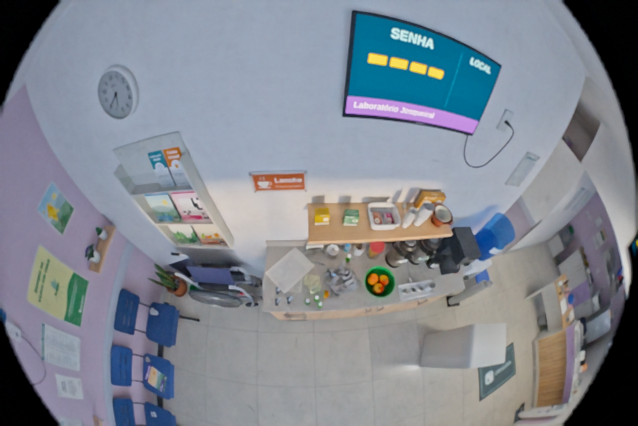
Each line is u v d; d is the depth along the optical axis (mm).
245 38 446
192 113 638
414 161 877
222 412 1268
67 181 694
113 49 306
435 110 592
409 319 1932
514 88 457
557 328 940
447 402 1234
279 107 665
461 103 548
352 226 1029
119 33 267
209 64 497
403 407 1314
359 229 1019
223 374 1549
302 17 406
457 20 329
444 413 1148
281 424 1257
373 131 754
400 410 1296
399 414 1266
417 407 1282
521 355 1275
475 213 1266
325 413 1350
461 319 1848
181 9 306
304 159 871
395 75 506
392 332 1860
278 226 1304
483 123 653
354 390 1500
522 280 2005
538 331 1384
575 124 1158
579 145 1202
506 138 689
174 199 990
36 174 352
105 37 242
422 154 840
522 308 1727
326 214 975
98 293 956
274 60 520
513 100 507
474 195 1085
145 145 699
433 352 1444
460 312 1904
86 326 699
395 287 1307
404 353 1703
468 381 1334
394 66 482
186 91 559
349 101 594
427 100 564
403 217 1066
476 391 1209
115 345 923
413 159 868
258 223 1270
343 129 750
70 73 245
